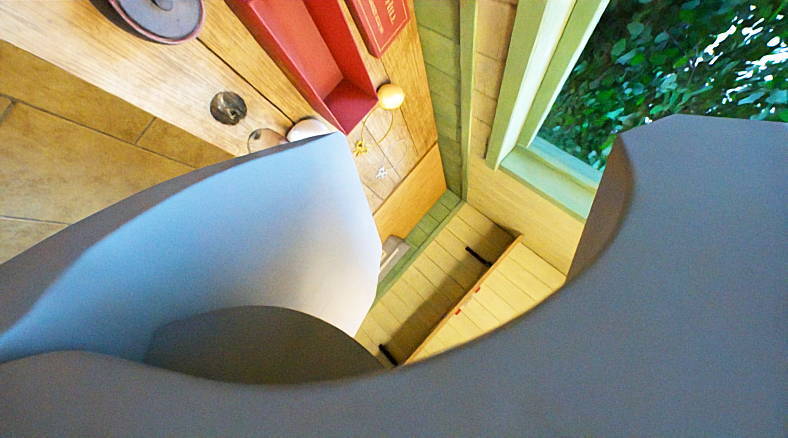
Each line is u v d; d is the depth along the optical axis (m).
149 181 1.155
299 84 0.409
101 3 0.222
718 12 1.011
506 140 0.715
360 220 0.097
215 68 0.366
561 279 1.469
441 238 1.724
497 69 0.532
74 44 0.265
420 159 1.132
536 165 0.842
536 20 0.372
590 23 0.413
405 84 0.700
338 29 0.376
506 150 0.817
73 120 0.869
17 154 0.826
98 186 1.033
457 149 1.056
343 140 0.086
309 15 0.406
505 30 0.442
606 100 1.487
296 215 0.065
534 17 0.370
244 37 0.367
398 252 1.715
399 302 1.723
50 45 0.255
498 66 0.523
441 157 1.303
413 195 1.350
